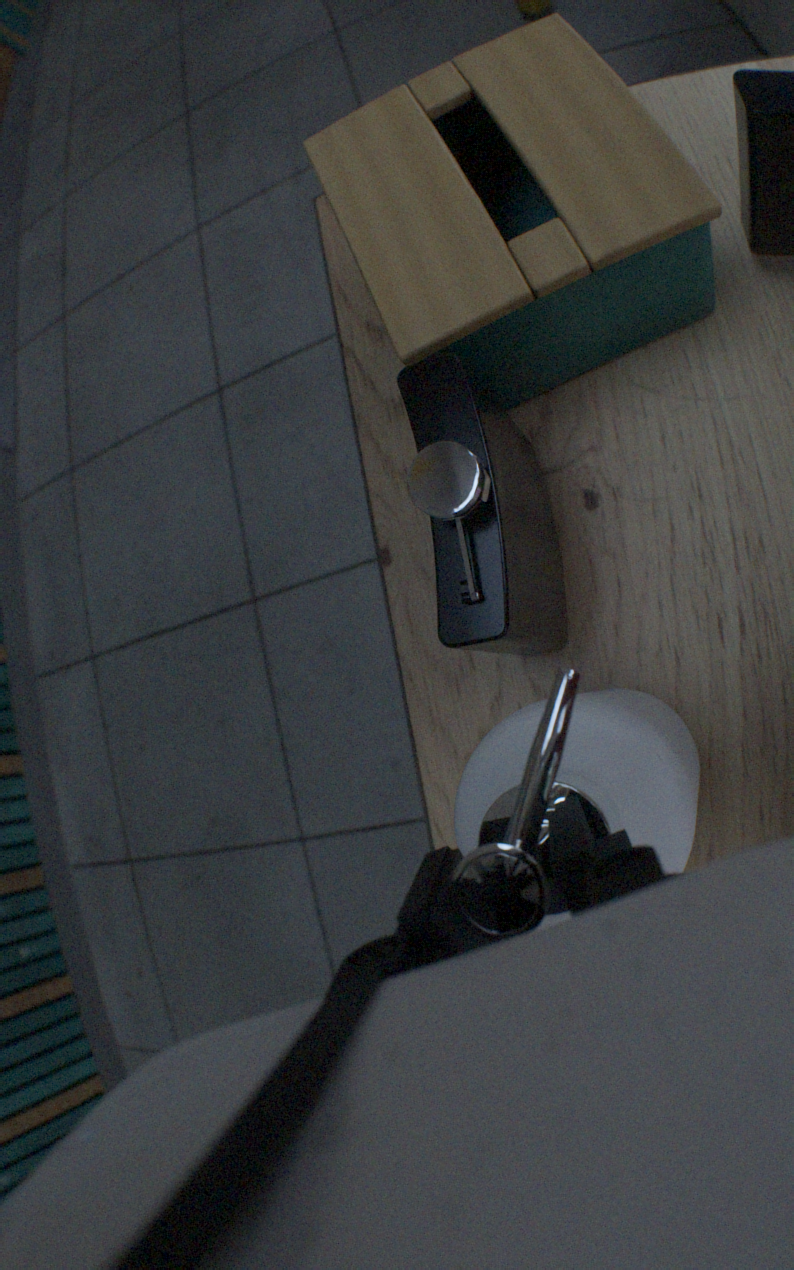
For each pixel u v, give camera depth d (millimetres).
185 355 1327
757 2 734
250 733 1230
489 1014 62
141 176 1429
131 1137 60
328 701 1173
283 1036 77
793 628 275
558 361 292
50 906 1330
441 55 1137
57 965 1282
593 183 223
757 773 279
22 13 1620
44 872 1337
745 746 281
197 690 1278
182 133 1389
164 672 1311
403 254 252
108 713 1366
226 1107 61
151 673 1323
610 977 60
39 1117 1099
